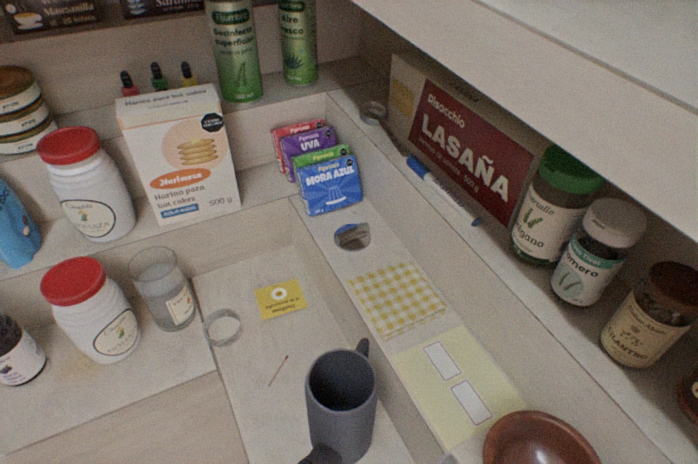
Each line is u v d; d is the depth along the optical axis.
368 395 0.536
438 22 0.209
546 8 0.177
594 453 0.409
